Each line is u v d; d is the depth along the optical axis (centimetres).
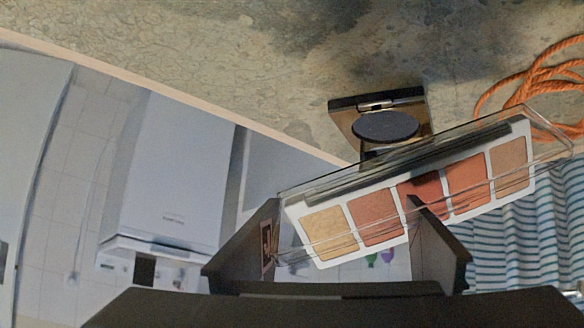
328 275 201.6
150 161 120.9
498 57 18.3
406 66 20.7
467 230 98.2
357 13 16.9
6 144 114.3
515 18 14.9
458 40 17.7
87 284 146.6
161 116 127.1
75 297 140.7
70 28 17.3
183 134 132.1
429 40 18.1
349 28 18.1
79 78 153.5
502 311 5.4
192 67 22.2
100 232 145.7
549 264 68.6
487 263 86.4
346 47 19.7
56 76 132.5
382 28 17.8
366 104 23.6
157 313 6.1
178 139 130.3
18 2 14.0
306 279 190.4
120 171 134.1
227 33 19.0
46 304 129.5
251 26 18.4
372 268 189.9
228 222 176.4
